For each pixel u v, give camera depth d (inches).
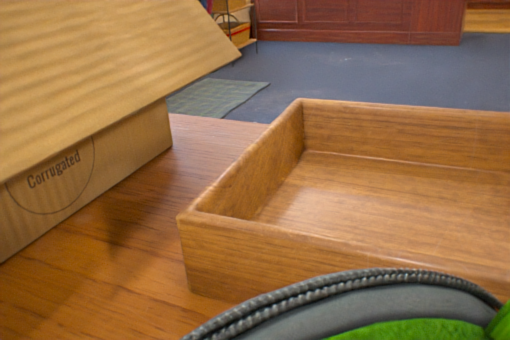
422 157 12.01
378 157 12.51
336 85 123.76
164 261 9.52
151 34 10.05
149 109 13.57
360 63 142.37
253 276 7.70
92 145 11.70
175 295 8.57
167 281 8.94
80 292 8.83
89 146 11.61
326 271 7.01
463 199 10.43
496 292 6.00
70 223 11.09
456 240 9.10
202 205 8.15
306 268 7.14
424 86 117.88
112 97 8.40
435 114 11.38
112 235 10.51
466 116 11.10
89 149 11.63
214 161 13.66
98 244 10.22
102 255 9.85
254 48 171.92
